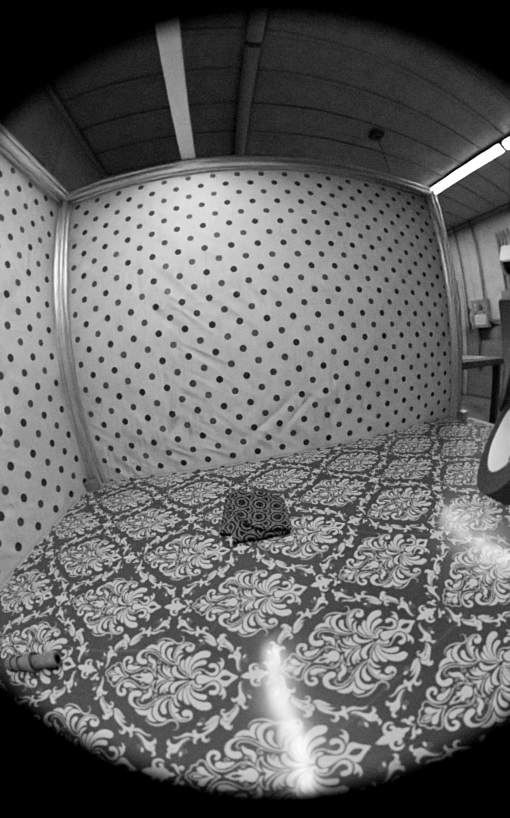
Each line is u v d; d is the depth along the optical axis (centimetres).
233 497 36.5
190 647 14.4
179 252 44.4
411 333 58.5
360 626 15.6
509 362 17.1
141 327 46.1
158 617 17.5
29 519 24.8
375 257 52.6
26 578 17.3
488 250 224.1
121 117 71.8
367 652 12.7
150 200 39.9
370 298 54.5
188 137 29.9
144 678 10.3
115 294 43.3
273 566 25.3
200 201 42.5
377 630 14.7
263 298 50.0
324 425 58.4
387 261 53.4
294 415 56.4
